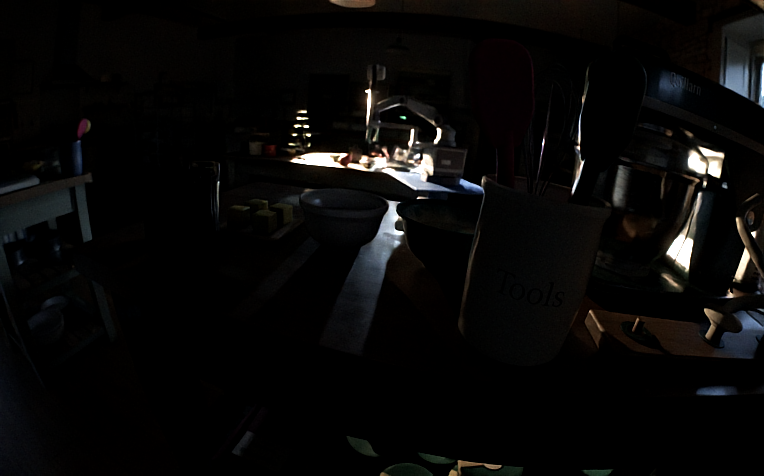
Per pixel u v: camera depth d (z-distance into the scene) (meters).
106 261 0.354
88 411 0.901
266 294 0.353
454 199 5.503
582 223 0.228
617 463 0.315
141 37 4.045
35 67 2.399
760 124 0.286
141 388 1.127
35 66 2.394
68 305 1.280
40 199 0.876
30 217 0.836
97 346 1.263
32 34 2.165
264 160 2.375
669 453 0.294
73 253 0.365
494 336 0.277
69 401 0.898
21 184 0.762
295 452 0.586
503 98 0.236
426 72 5.608
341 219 0.432
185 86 5.324
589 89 0.208
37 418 0.738
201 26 5.177
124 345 1.338
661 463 0.302
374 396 0.354
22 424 0.671
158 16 4.160
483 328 0.285
